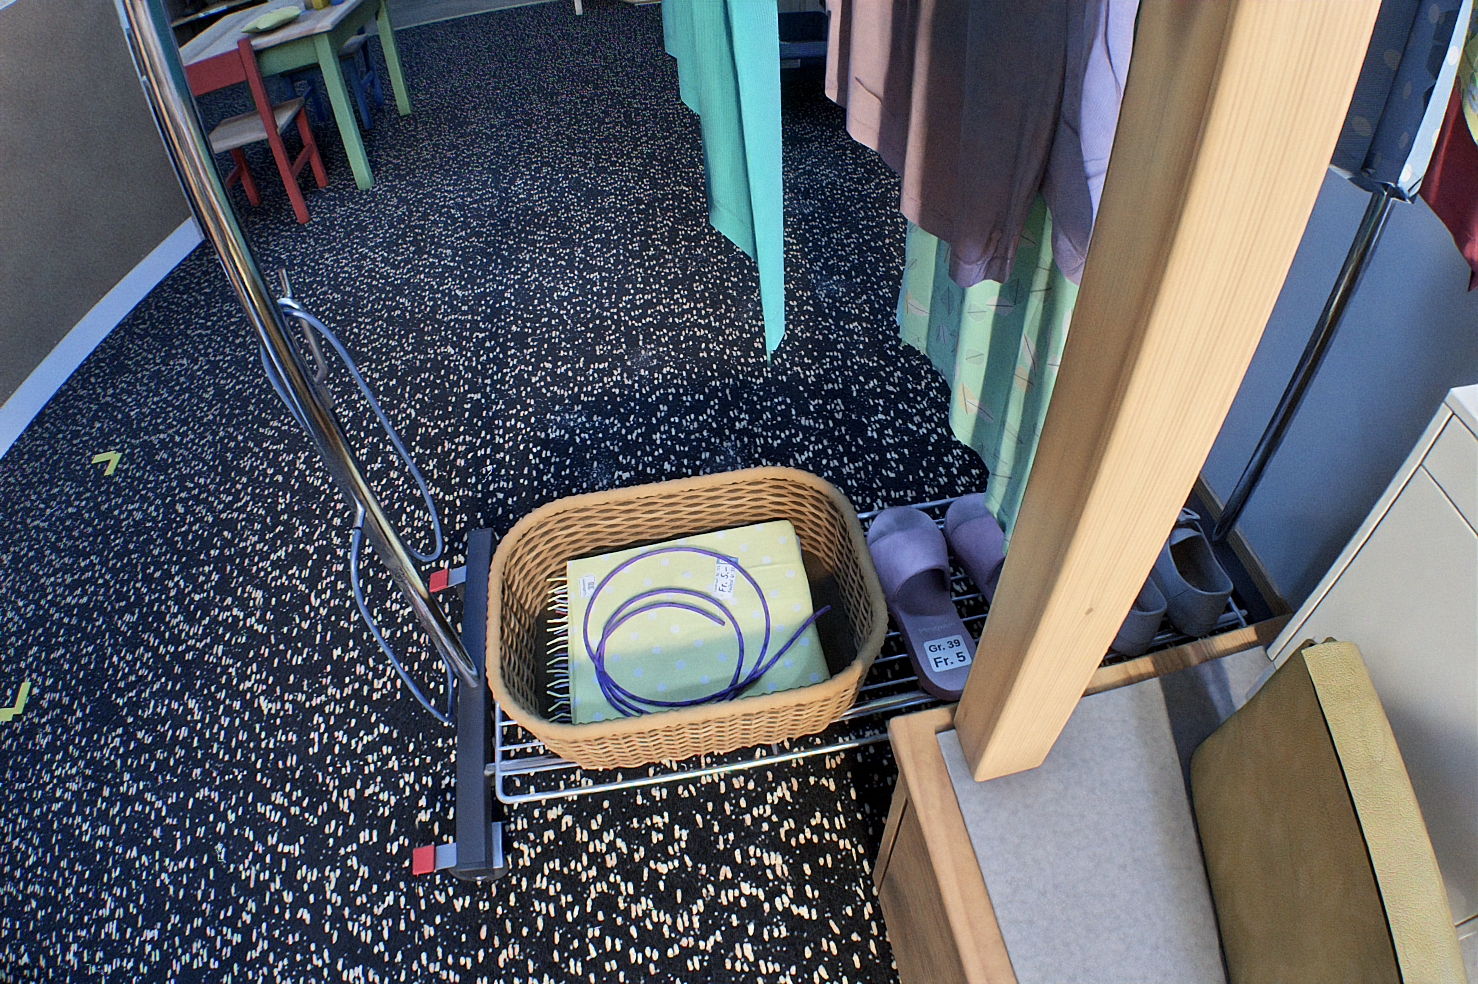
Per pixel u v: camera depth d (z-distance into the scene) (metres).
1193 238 0.185
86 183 1.389
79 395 1.394
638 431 1.290
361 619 1.029
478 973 0.722
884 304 1.537
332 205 1.925
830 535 0.912
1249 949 0.335
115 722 0.880
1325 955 0.276
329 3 1.781
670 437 1.280
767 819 0.860
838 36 0.604
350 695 0.946
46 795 0.783
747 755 0.914
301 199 1.818
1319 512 0.901
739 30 0.245
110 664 0.944
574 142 2.112
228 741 0.884
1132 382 0.222
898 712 0.954
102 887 0.714
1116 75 0.271
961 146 0.390
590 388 1.365
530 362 1.417
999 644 0.367
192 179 0.385
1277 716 0.349
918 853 0.502
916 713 0.476
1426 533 0.345
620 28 2.956
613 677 0.794
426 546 1.122
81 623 0.989
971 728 0.428
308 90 2.282
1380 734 0.292
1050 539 0.295
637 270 1.625
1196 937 0.369
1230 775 0.384
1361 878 0.266
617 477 1.220
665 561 0.898
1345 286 0.679
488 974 0.723
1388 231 0.712
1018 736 0.397
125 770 0.833
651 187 1.893
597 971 0.734
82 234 1.412
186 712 0.906
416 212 1.857
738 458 1.248
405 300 1.574
